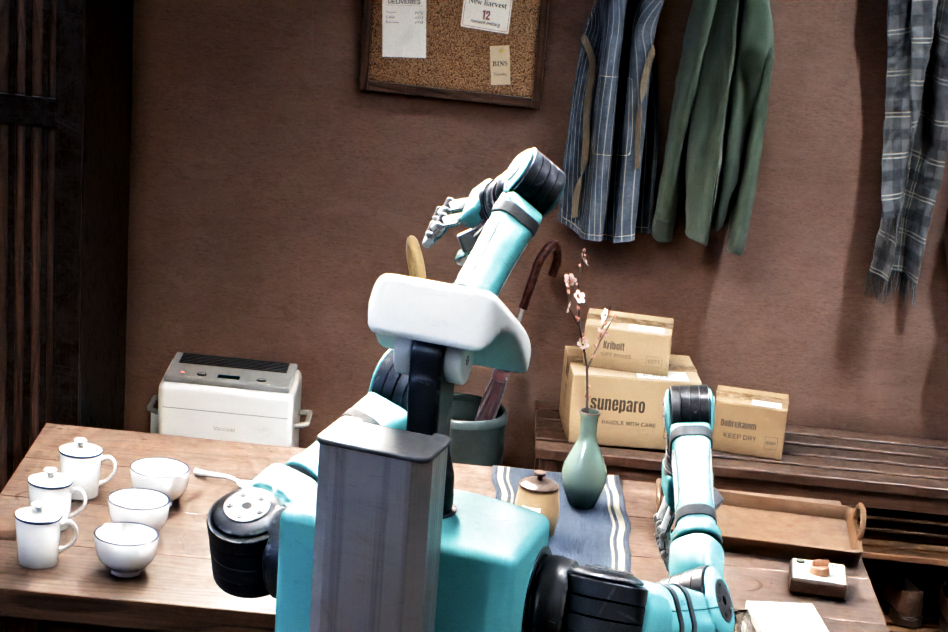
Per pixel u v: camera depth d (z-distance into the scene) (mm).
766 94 4859
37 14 4339
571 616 2531
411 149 5027
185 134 5010
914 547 5062
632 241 5105
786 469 4934
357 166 5039
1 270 4513
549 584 2528
